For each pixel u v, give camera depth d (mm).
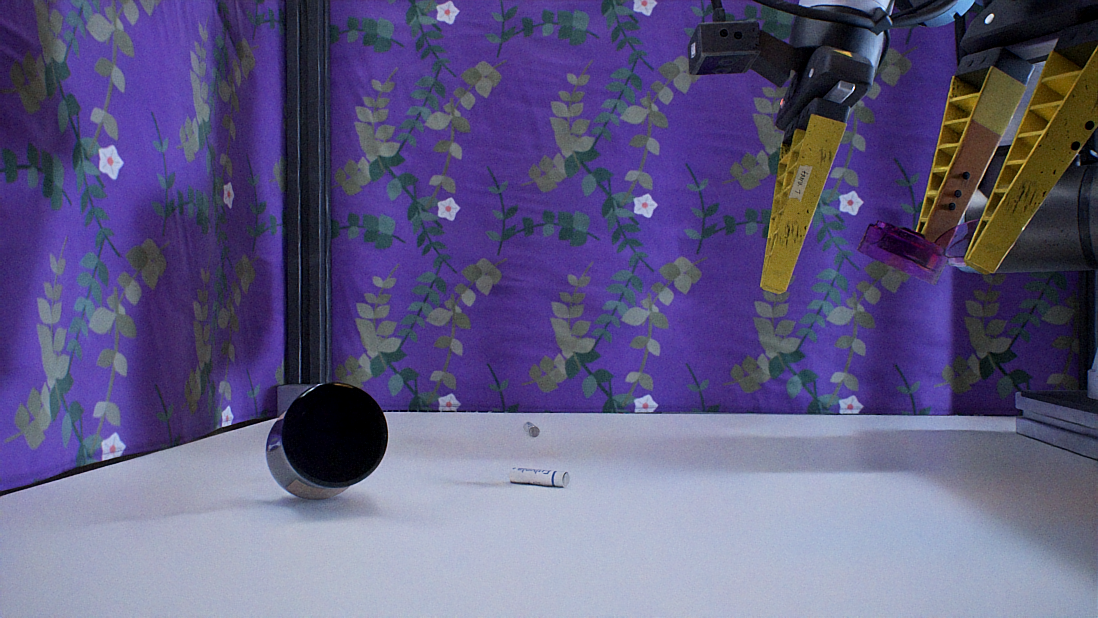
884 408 1158
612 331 1184
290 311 1175
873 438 939
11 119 690
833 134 658
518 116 1196
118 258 835
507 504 624
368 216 1214
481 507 615
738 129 1176
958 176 540
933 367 1145
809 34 677
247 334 1113
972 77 565
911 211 1147
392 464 789
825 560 482
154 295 874
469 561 482
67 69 769
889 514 590
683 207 1190
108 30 824
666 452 851
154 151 876
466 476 731
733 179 1178
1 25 681
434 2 1215
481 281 1210
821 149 660
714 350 1185
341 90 1217
